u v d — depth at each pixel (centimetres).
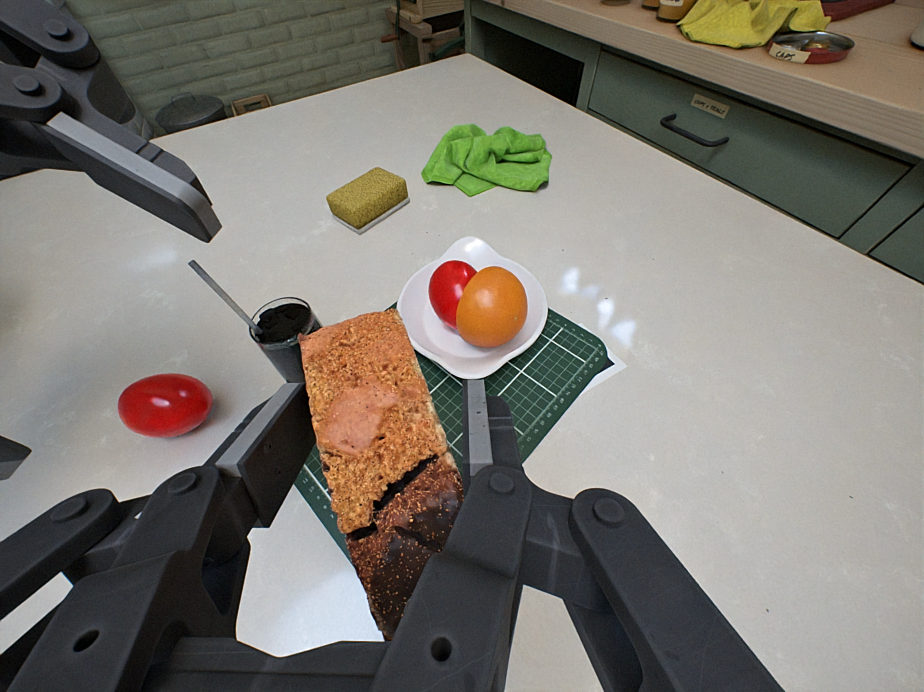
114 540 6.7
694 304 37.6
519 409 31.8
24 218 57.7
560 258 43.2
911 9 61.7
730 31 58.1
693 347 34.6
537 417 31.2
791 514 25.8
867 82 47.1
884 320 34.8
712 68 58.7
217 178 60.8
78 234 53.9
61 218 56.9
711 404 31.1
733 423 30.0
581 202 49.4
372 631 23.6
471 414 9.1
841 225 54.6
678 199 48.2
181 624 5.4
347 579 25.5
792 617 22.5
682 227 44.8
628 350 34.9
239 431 9.6
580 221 47.0
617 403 31.8
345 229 49.7
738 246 42.2
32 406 36.1
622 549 5.6
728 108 61.6
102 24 160.5
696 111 66.4
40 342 41.3
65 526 6.4
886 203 49.3
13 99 8.6
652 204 48.0
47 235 54.3
